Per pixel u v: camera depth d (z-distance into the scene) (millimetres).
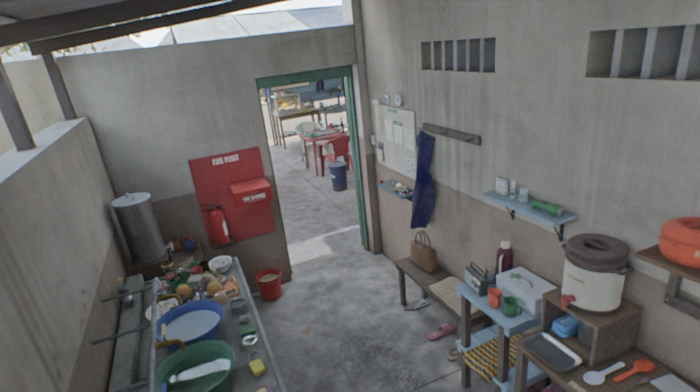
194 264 3178
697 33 1520
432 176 3380
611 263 1799
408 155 3633
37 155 1957
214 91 3561
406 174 3756
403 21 3226
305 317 3828
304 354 3378
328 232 5451
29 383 1352
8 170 1694
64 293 1844
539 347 2083
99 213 2837
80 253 2210
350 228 5488
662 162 1712
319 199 6613
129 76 3289
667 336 1873
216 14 3273
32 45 2904
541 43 2113
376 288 4133
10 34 1936
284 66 3717
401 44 3332
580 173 2085
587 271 1854
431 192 3417
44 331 1554
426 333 3446
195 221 3852
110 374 2185
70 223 2175
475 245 3061
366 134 4237
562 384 1892
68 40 2971
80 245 2245
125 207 3044
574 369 1936
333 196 6668
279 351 3444
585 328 2028
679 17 1536
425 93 3185
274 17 6673
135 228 3124
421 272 3505
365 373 3116
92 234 2532
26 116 3120
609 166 1932
